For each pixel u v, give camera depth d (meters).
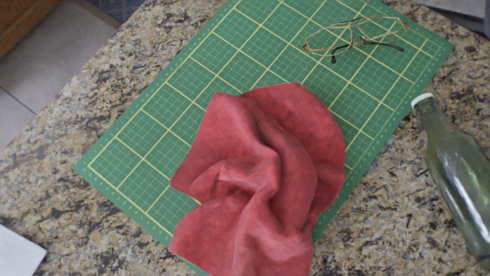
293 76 0.616
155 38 0.648
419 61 0.618
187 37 0.647
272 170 0.510
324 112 0.572
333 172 0.544
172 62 0.630
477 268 0.524
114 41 0.648
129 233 0.551
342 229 0.545
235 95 0.609
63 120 0.607
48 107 0.615
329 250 0.537
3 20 1.403
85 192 0.571
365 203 0.555
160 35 0.649
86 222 0.558
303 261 0.516
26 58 1.526
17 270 0.531
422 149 0.577
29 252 0.538
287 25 0.645
